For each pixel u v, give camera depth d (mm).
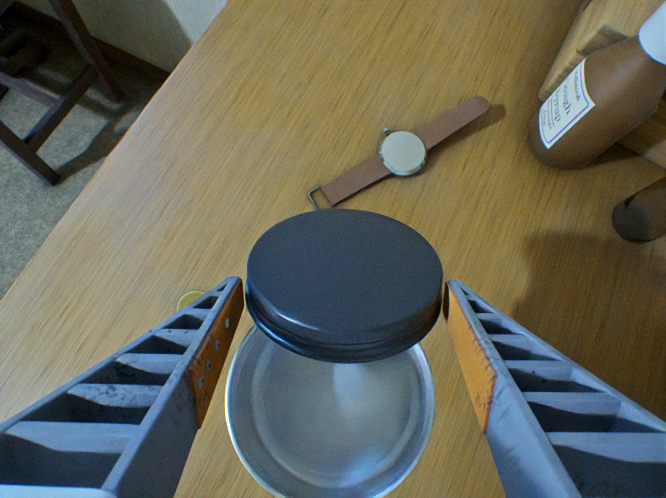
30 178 1198
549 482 81
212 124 357
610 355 334
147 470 88
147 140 346
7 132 978
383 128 373
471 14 422
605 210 372
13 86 1111
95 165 1229
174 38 1112
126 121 1279
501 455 106
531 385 114
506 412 103
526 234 357
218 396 296
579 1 443
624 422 99
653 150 381
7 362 288
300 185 349
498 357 115
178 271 318
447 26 414
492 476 300
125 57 1293
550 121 351
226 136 355
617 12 319
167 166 342
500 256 349
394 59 395
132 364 113
